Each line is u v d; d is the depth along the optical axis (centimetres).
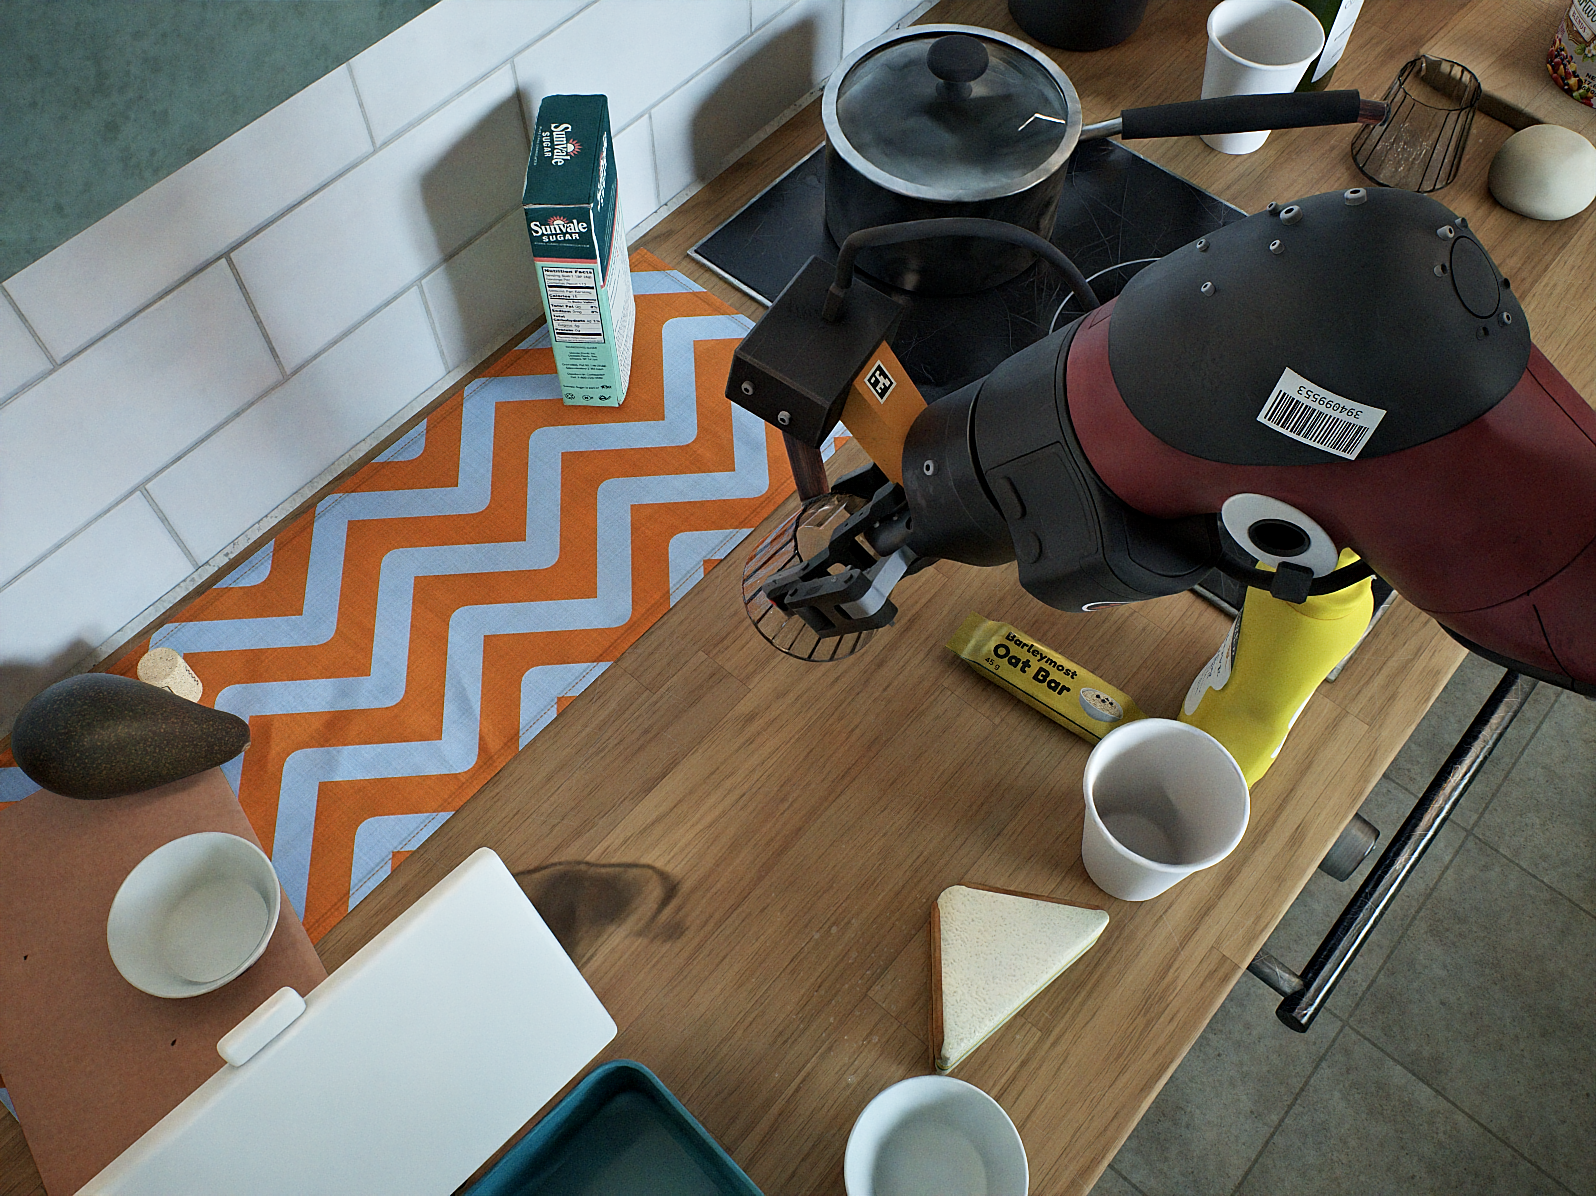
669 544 84.9
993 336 92.9
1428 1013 160.6
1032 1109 68.3
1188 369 43.3
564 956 59.1
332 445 86.6
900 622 82.3
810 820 76.0
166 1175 49.3
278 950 71.7
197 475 79.1
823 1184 66.6
